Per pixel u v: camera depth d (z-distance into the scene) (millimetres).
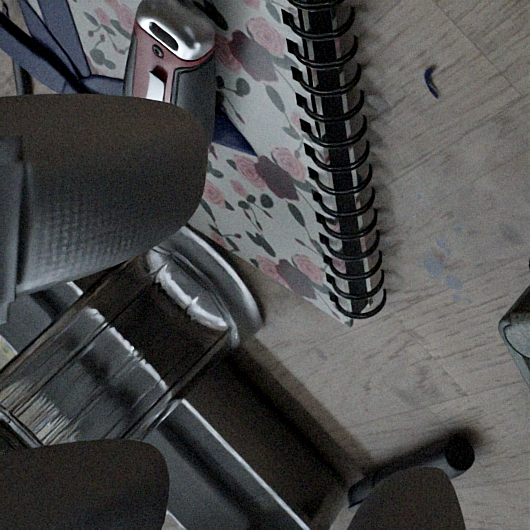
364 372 573
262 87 442
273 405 678
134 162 167
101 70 523
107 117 169
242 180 499
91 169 162
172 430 829
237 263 592
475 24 368
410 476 156
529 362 401
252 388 677
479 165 411
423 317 502
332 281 498
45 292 827
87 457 191
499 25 361
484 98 387
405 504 149
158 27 428
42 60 546
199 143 178
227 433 651
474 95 390
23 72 611
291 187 475
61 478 186
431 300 489
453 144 414
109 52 507
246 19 421
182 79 432
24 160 157
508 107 382
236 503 831
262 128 461
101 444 196
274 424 671
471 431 537
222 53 446
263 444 663
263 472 650
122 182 166
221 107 471
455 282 466
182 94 439
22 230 159
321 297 517
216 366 672
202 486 832
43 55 552
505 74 373
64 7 508
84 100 172
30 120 163
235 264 594
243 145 478
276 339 618
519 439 512
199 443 807
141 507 192
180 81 434
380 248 490
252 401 671
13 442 529
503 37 364
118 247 170
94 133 165
